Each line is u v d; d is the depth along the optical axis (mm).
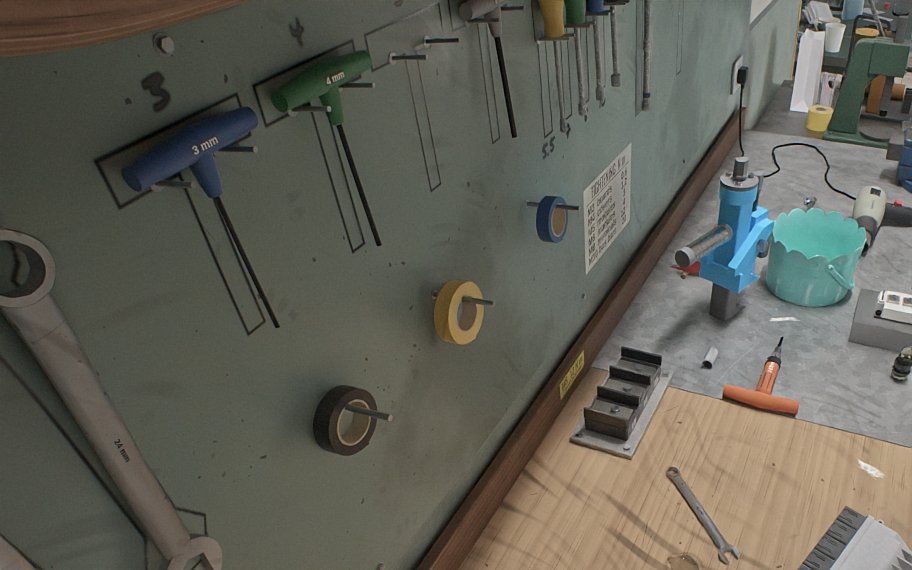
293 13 457
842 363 1199
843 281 1283
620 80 967
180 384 452
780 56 2519
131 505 414
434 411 773
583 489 1013
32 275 337
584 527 961
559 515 979
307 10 467
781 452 1049
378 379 660
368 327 626
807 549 915
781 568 895
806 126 2269
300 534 609
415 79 599
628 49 1045
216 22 405
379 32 541
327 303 568
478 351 835
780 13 2315
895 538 873
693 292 1390
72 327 372
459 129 682
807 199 1637
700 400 1146
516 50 743
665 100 1280
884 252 1470
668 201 1550
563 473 1038
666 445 1072
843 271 1274
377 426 678
